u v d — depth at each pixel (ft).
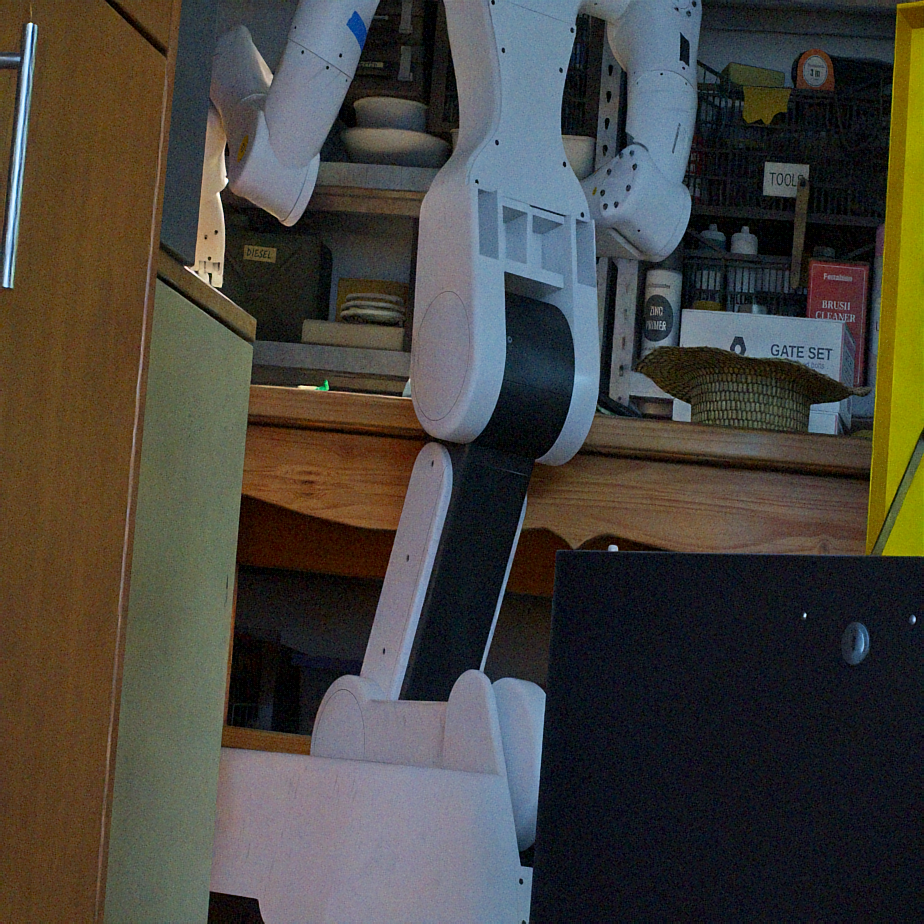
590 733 7.217
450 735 10.611
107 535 6.587
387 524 12.072
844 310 15.662
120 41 6.507
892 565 6.648
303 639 17.564
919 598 6.583
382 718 11.197
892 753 6.580
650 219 11.367
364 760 10.612
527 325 11.133
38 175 6.073
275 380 17.258
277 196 11.213
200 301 9.125
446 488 11.224
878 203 15.968
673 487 11.778
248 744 13.082
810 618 6.791
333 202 17.291
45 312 6.152
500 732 10.402
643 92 11.545
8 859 6.084
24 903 6.183
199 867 9.386
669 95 11.512
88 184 6.361
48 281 6.160
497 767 10.326
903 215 8.767
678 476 11.778
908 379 8.679
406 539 11.413
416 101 16.635
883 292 8.680
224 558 9.495
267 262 17.010
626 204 11.317
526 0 11.457
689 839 6.957
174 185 8.747
